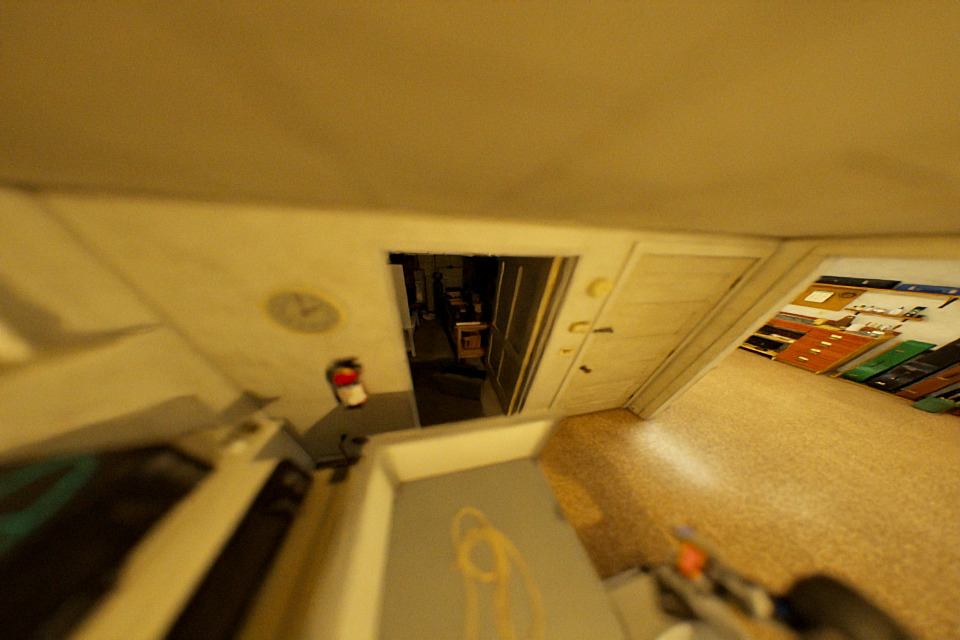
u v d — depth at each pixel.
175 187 0.440
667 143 0.207
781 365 2.936
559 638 0.525
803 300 3.021
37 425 0.447
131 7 0.100
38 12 0.104
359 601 0.453
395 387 1.132
